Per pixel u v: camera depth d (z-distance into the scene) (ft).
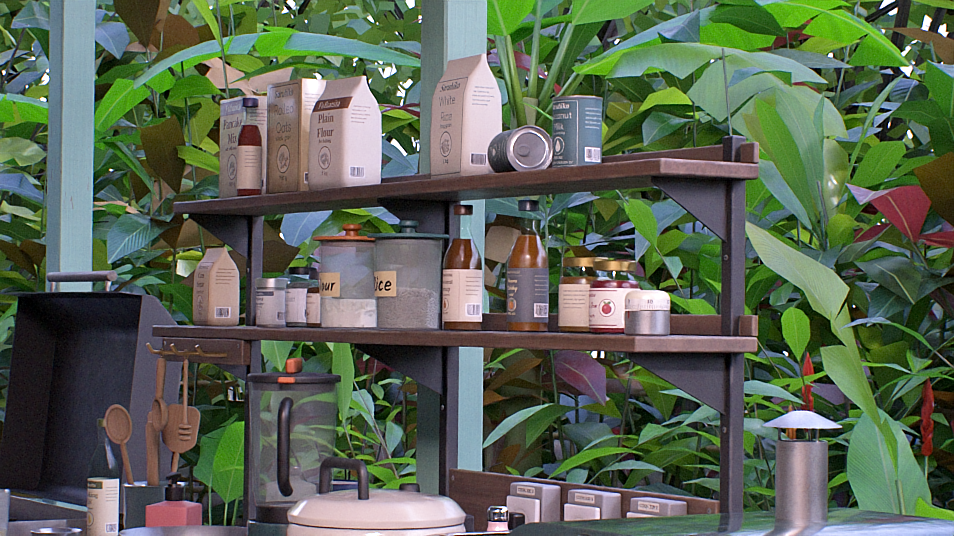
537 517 11.189
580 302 10.605
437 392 12.255
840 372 16.310
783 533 8.443
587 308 10.601
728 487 10.133
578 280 10.611
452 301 11.444
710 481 25.474
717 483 25.423
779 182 27.727
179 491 12.914
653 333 9.869
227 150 13.964
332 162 12.703
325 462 10.420
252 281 14.339
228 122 13.960
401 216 12.146
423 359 12.208
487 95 11.558
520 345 10.511
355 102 12.660
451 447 12.258
